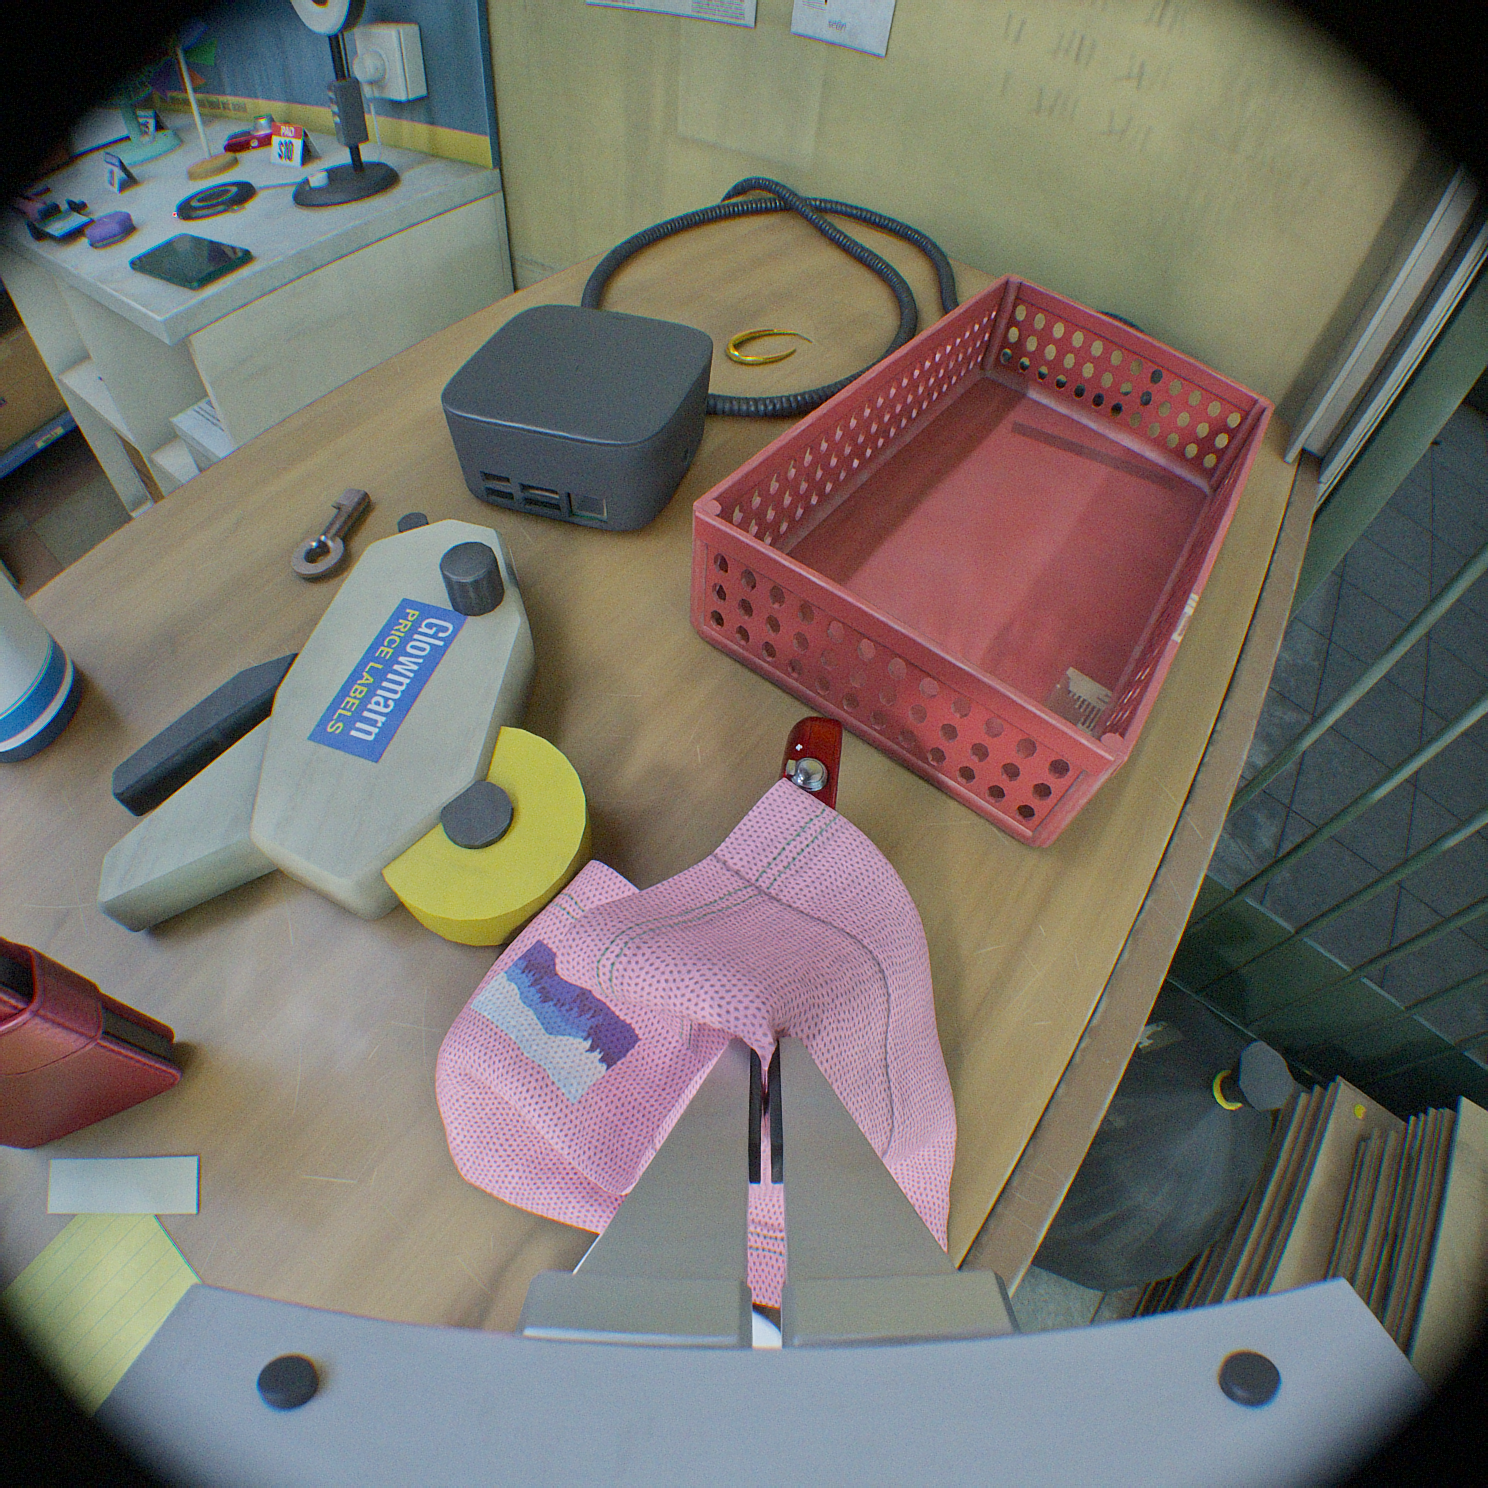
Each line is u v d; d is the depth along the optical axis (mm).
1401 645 601
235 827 242
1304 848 820
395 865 240
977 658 339
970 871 287
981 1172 231
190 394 1061
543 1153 221
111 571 335
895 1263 92
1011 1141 236
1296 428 477
